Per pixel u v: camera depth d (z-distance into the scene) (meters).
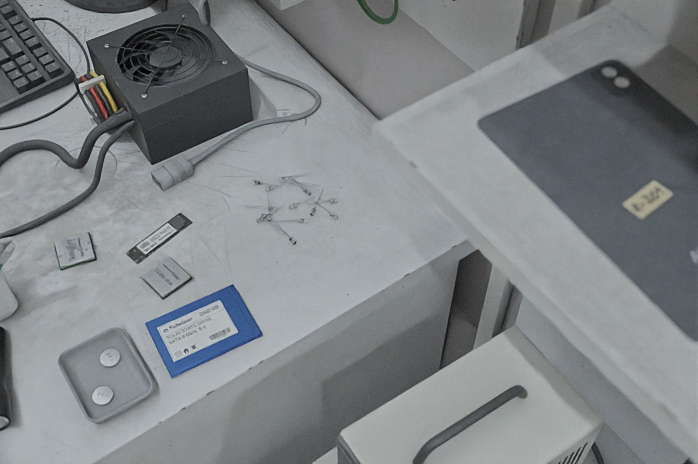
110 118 0.981
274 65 1.135
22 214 0.976
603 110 0.566
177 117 0.993
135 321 0.888
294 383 0.960
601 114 0.563
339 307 0.899
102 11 1.200
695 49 0.593
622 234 0.501
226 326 0.875
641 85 0.581
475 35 0.795
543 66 0.594
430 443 0.726
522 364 0.800
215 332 0.871
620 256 0.491
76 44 1.161
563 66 0.594
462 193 0.522
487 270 1.024
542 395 0.780
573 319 0.466
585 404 0.775
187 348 0.859
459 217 0.518
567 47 0.607
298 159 1.030
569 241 0.499
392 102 1.027
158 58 1.019
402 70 0.973
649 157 0.539
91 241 0.948
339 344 0.962
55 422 0.817
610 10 0.633
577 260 0.491
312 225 0.967
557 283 0.481
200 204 0.986
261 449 1.026
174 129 1.003
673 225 0.505
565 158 0.539
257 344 0.871
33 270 0.928
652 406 0.441
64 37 1.170
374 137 0.564
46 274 0.924
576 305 0.471
